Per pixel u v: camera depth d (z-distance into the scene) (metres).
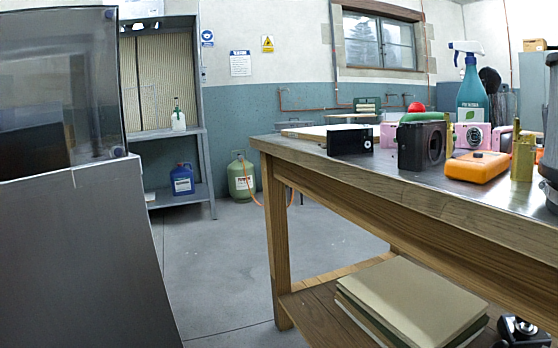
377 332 0.836
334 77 3.598
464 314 0.728
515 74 3.704
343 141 0.563
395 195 0.395
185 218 2.757
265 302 1.451
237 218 2.697
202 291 1.565
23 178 0.418
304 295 1.165
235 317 1.336
